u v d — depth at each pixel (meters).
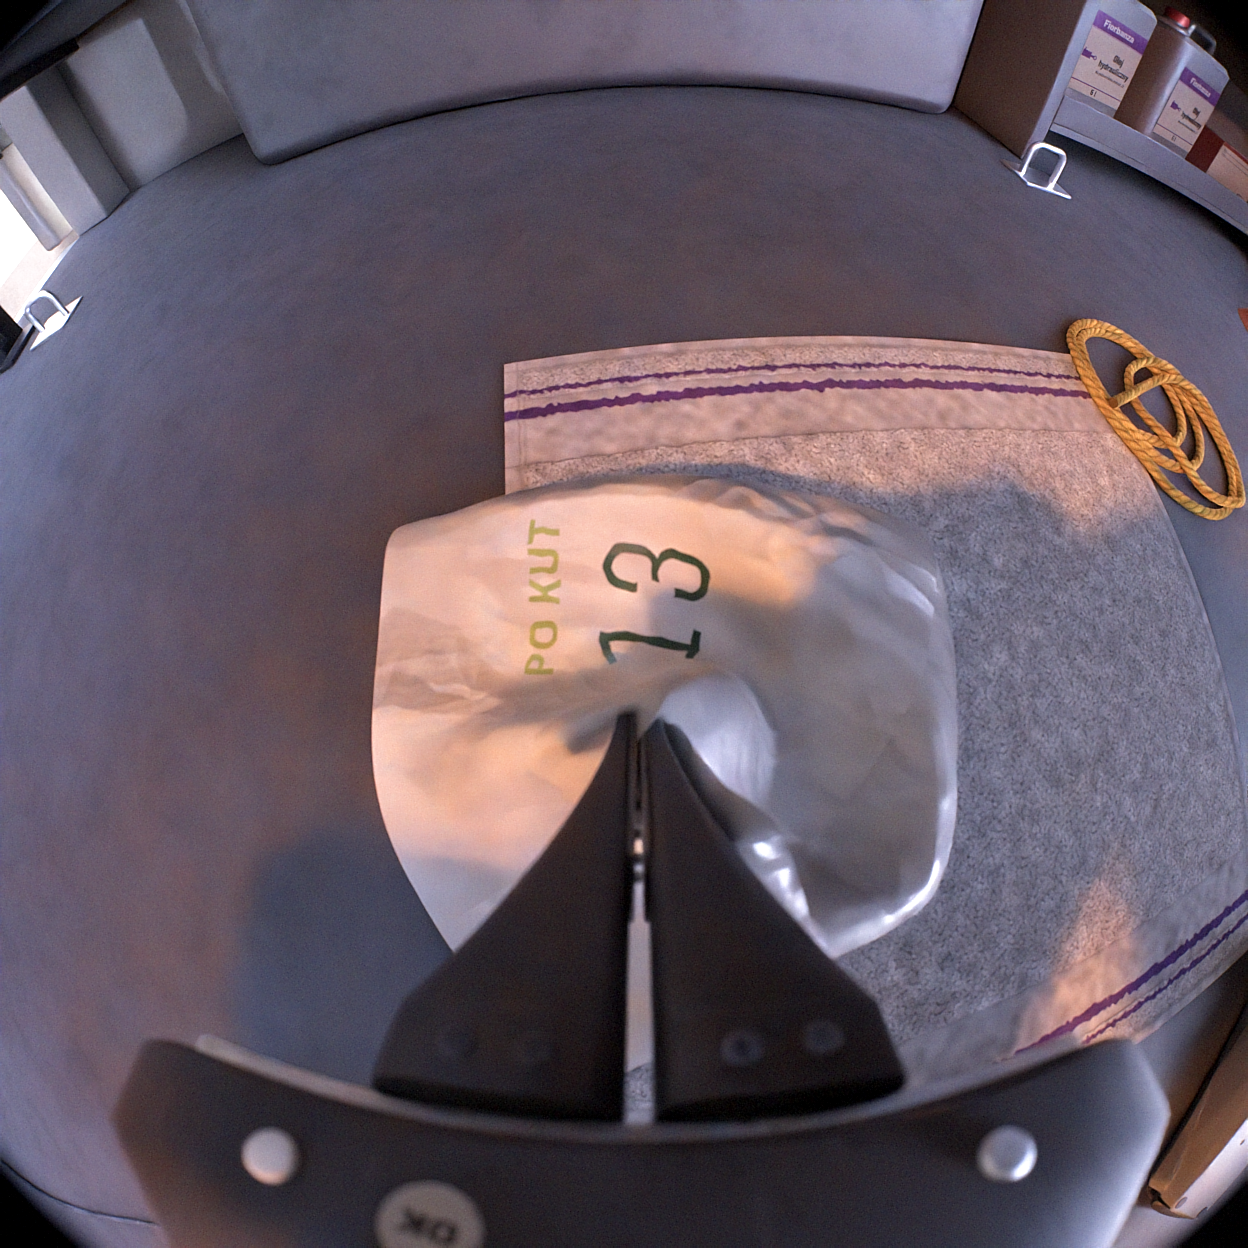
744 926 0.068
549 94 0.438
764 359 0.266
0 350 0.345
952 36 0.322
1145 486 0.241
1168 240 0.396
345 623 0.224
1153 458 0.248
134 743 0.204
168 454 0.267
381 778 0.200
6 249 0.964
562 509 0.198
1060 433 0.252
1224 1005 0.131
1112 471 0.244
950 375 0.265
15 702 0.210
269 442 0.263
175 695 0.213
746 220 0.322
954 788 0.146
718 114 0.404
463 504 0.243
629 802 0.102
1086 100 0.381
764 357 0.267
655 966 0.065
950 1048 0.151
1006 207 0.359
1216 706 0.192
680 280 0.295
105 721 0.208
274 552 0.238
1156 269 0.354
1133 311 0.314
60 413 0.300
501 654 0.212
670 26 0.354
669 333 0.278
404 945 0.178
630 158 0.361
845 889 0.133
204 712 0.210
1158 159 0.342
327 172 0.396
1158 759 0.186
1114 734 0.193
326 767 0.202
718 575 0.188
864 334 0.279
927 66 0.370
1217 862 0.162
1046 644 0.209
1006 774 0.191
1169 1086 0.121
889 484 0.238
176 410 0.281
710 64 0.400
